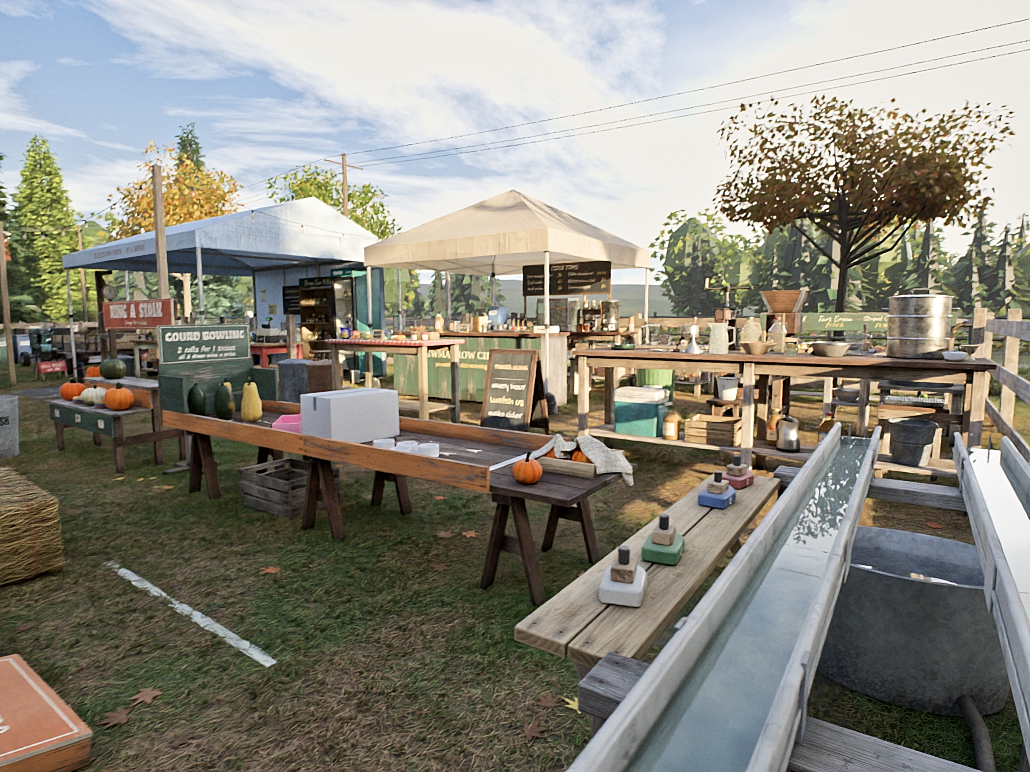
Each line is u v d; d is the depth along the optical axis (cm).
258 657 192.9
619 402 451.8
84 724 147.2
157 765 144.8
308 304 1153.5
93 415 436.9
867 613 166.9
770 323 572.6
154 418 445.7
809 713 161.3
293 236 857.3
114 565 264.9
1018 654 58.6
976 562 178.7
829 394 542.4
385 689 176.8
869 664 168.5
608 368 490.3
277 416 393.5
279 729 157.7
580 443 243.4
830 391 541.7
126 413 425.7
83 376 1030.1
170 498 363.3
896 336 354.1
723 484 127.4
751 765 41.7
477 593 237.7
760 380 422.8
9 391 925.3
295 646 199.6
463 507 345.5
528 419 490.7
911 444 346.1
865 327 522.4
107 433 424.9
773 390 570.2
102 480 405.0
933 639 158.0
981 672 156.3
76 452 490.5
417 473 249.2
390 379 1048.3
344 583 246.6
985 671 156.2
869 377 345.1
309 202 876.3
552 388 725.0
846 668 173.8
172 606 226.2
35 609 223.4
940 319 340.3
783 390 608.7
